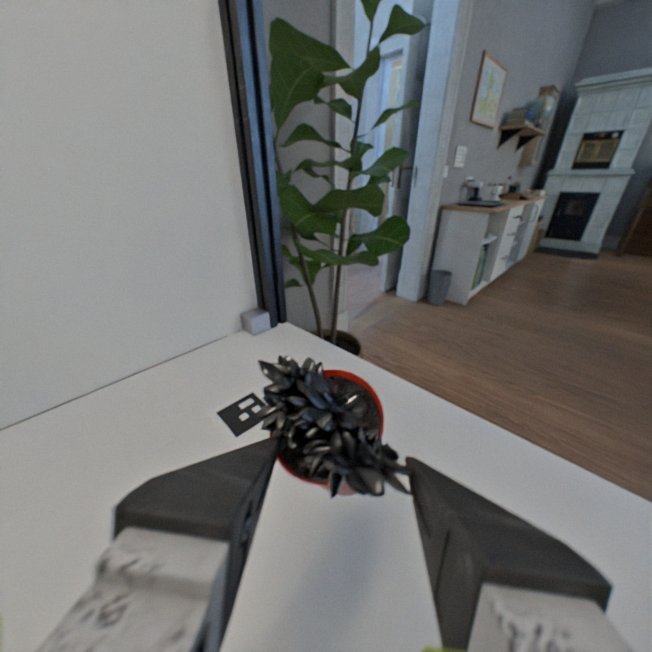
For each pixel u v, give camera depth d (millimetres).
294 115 1120
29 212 285
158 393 374
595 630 51
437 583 76
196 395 370
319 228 905
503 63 2294
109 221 334
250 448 101
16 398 323
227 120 394
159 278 394
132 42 300
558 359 1718
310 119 1178
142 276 378
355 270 3338
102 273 345
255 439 308
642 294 2638
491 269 2641
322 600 191
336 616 184
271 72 712
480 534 66
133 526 59
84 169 304
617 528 229
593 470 1074
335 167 1323
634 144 3476
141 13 299
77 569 207
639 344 1866
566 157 3930
